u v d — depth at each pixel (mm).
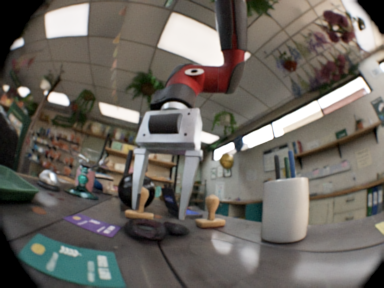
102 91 2013
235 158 3208
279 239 118
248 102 2290
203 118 2981
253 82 1801
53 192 143
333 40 358
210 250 122
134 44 1195
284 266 60
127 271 53
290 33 821
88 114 2782
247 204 1852
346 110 926
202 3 716
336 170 1022
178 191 4058
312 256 56
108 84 1860
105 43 1037
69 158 2468
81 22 498
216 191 3562
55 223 57
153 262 79
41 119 1801
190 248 126
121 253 77
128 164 600
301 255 67
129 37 1067
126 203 297
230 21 196
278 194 147
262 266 72
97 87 1874
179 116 211
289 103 2015
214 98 2302
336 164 1057
